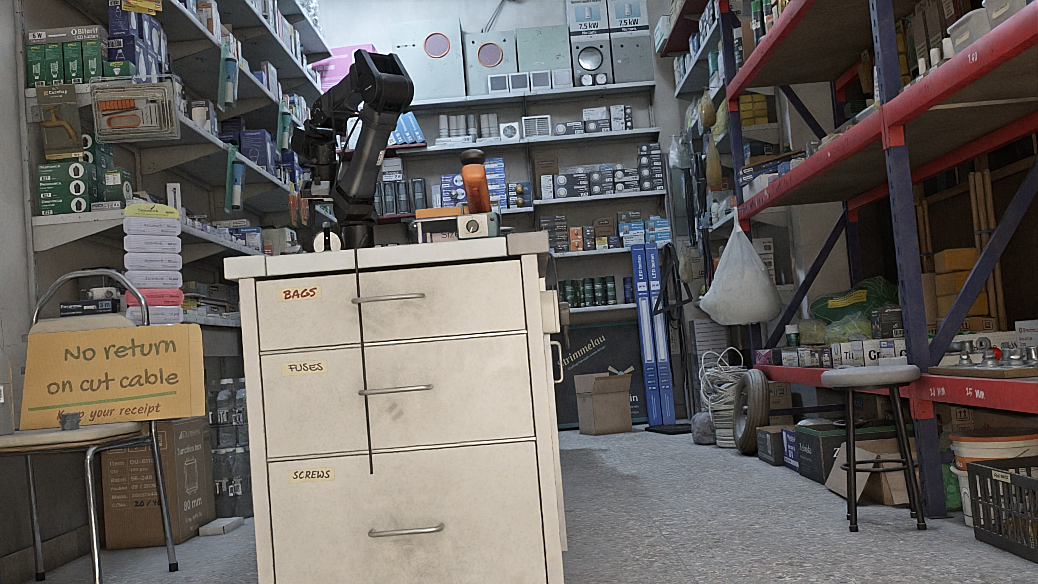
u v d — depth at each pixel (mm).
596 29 7343
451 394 1883
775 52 4577
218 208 5472
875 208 5327
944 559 2438
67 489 3466
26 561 3136
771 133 5527
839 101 5195
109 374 3041
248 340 1892
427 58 7302
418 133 7184
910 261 3000
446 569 1864
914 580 2265
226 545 3490
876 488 3288
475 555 1864
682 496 3744
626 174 7208
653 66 7529
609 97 7499
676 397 7382
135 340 3068
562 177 7221
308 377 1888
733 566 2547
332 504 1874
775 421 5599
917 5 3990
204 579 2933
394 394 1884
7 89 3281
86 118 3781
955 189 4471
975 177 3921
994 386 2462
